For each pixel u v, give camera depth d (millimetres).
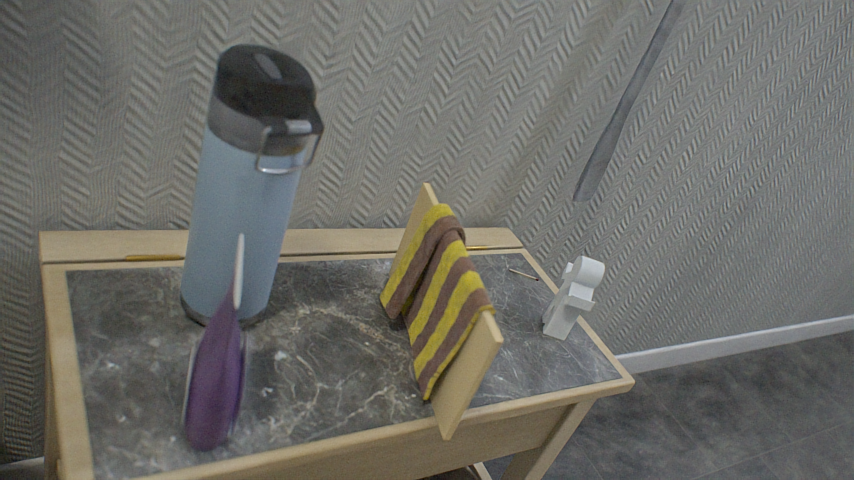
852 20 1076
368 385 636
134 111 627
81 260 636
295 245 768
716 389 1666
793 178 1337
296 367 622
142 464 495
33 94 577
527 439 843
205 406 487
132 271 644
